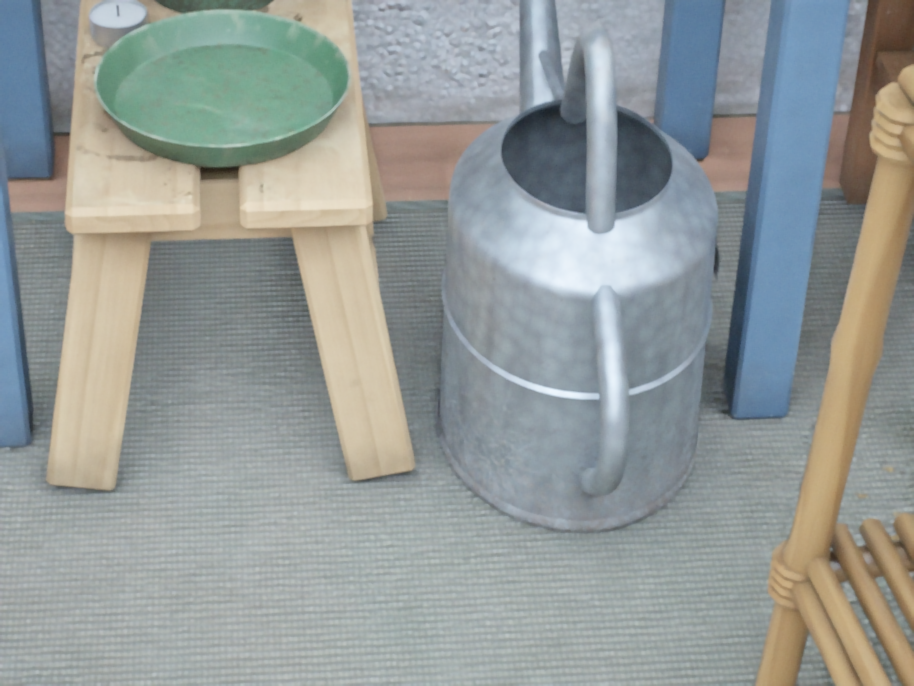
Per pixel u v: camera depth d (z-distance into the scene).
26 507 1.525
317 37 1.496
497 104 1.901
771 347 1.573
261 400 1.616
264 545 1.503
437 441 1.587
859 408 1.201
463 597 1.470
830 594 1.248
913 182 1.107
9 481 1.544
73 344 1.468
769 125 1.463
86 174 1.404
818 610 1.259
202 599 1.463
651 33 1.870
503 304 1.435
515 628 1.450
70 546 1.497
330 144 1.436
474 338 1.476
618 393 1.376
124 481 1.547
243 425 1.595
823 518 1.250
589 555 1.503
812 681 1.421
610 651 1.437
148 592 1.467
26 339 1.663
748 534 1.523
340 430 1.524
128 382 1.490
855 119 1.785
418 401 1.620
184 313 1.691
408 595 1.470
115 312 1.458
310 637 1.439
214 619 1.449
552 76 1.609
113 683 1.405
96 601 1.459
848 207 1.818
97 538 1.504
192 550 1.497
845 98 1.928
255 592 1.469
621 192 1.596
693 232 1.440
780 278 1.536
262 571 1.484
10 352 1.519
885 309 1.159
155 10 1.557
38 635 1.435
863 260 1.142
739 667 1.429
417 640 1.440
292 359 1.653
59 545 1.498
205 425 1.594
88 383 1.485
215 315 1.690
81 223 1.380
